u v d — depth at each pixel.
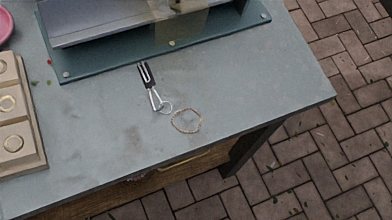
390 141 2.007
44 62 0.940
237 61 1.011
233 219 1.757
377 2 2.352
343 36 2.219
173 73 0.974
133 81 0.952
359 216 1.839
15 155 0.777
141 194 1.525
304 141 1.945
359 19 2.281
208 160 1.611
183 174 1.576
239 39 1.037
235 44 1.030
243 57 1.018
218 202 1.777
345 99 2.066
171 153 0.897
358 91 2.096
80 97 0.919
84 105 0.913
